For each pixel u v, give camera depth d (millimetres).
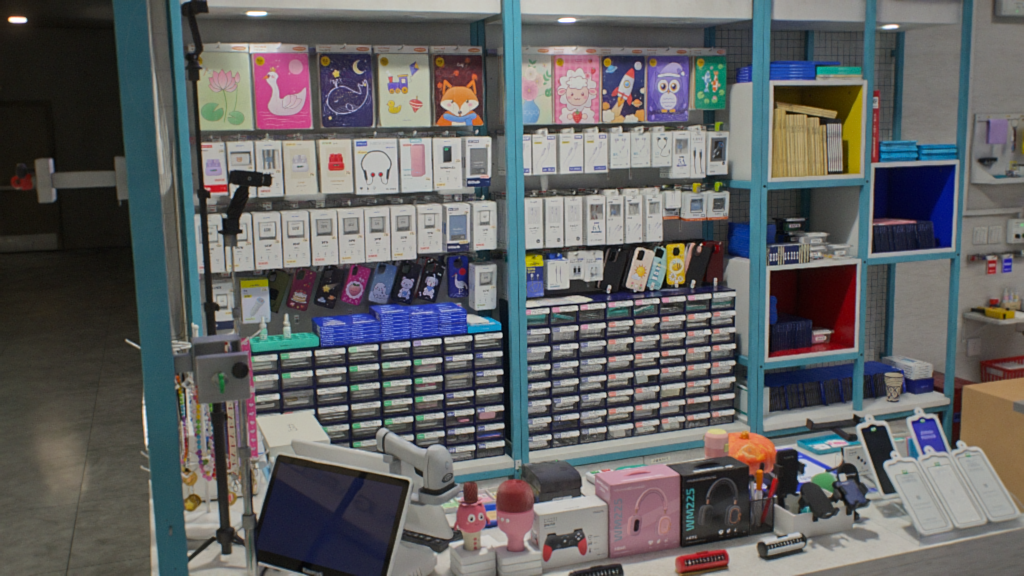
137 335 8837
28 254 15343
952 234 4245
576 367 3779
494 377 3673
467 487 2094
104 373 7426
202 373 1245
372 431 3533
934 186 4321
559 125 3946
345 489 1980
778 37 4322
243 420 1877
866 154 4024
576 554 2167
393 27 3660
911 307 4792
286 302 3586
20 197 15487
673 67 3866
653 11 3639
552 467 2494
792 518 2261
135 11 1243
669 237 4193
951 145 4205
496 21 3699
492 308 3749
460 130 3779
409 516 2114
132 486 4997
